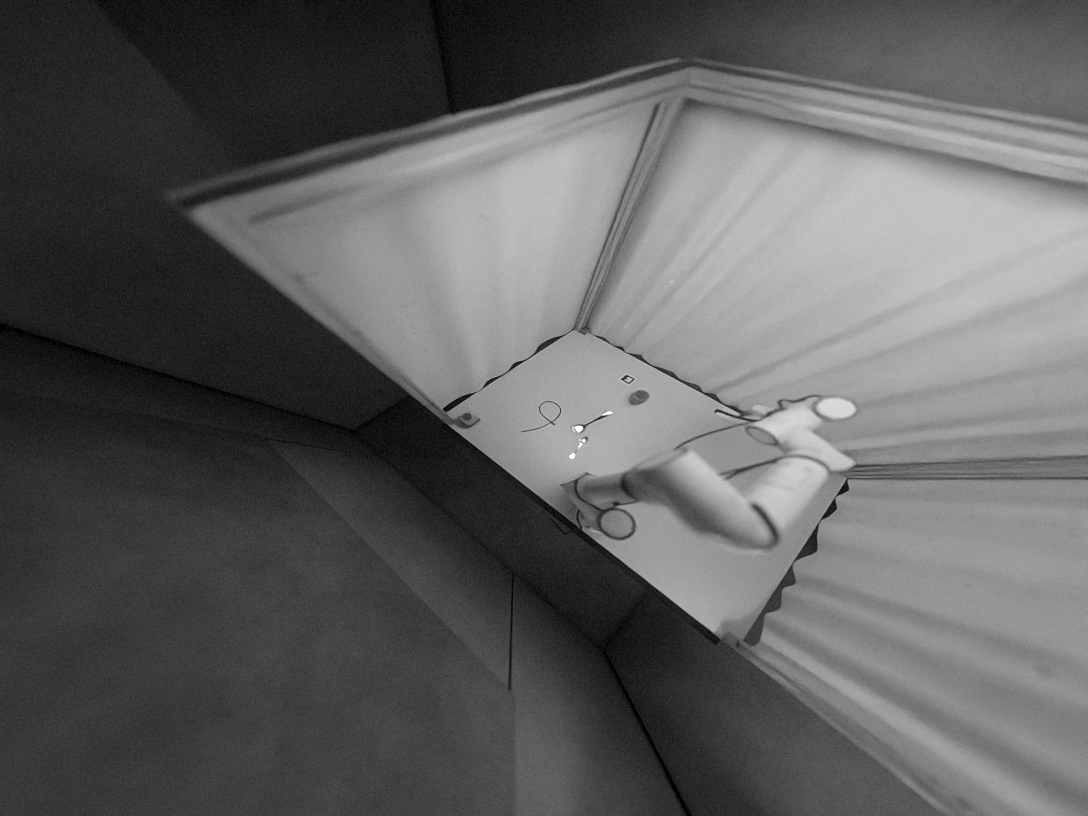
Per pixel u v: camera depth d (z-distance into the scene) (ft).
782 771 2.152
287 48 1.928
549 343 5.685
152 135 1.847
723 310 2.732
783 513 1.350
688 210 2.271
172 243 2.284
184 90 1.797
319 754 1.131
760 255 2.195
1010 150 1.213
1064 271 1.425
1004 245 1.483
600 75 1.966
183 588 1.333
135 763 0.838
